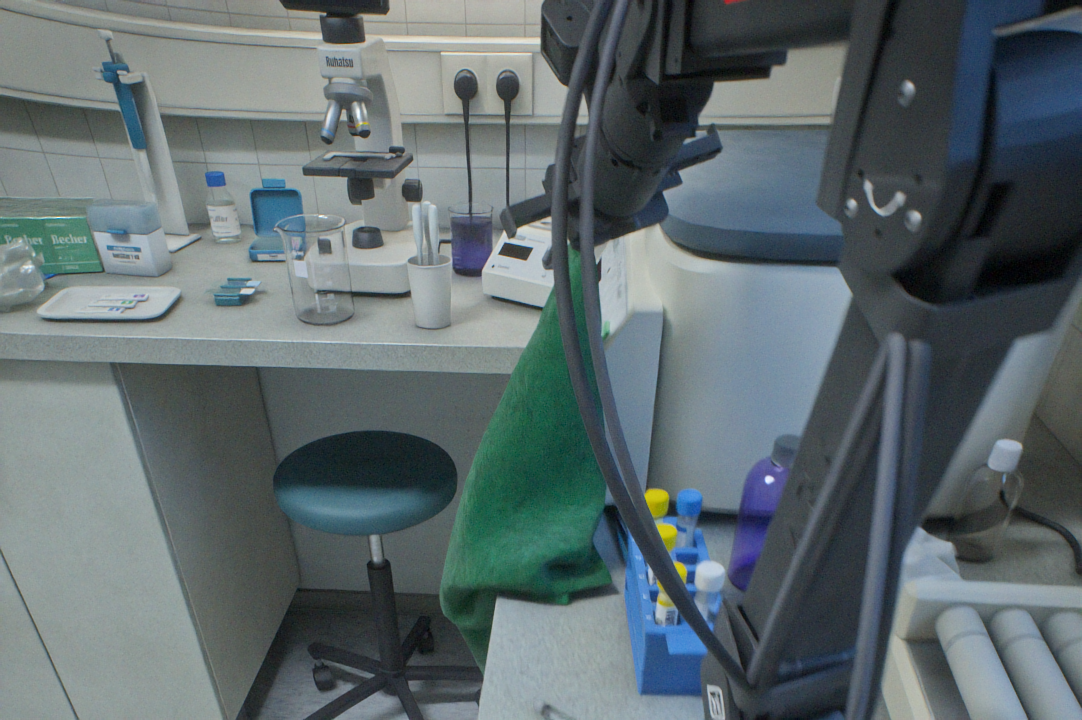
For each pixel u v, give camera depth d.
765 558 0.453
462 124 1.587
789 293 0.719
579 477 0.782
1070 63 0.274
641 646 0.686
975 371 0.341
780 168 0.786
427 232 1.232
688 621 0.433
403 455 1.637
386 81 1.350
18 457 1.432
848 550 0.406
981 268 0.316
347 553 2.210
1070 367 0.993
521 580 0.759
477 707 2.036
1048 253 0.310
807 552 0.377
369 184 1.360
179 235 1.635
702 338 0.758
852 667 0.474
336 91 1.256
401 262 1.358
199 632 1.671
